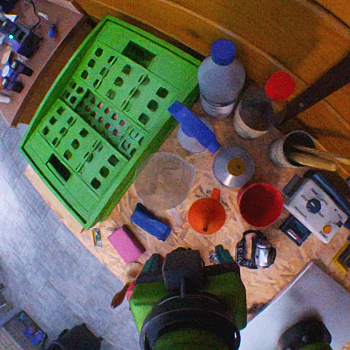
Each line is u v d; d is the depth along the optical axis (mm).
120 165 448
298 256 437
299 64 218
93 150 457
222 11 227
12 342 1552
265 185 413
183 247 484
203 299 110
